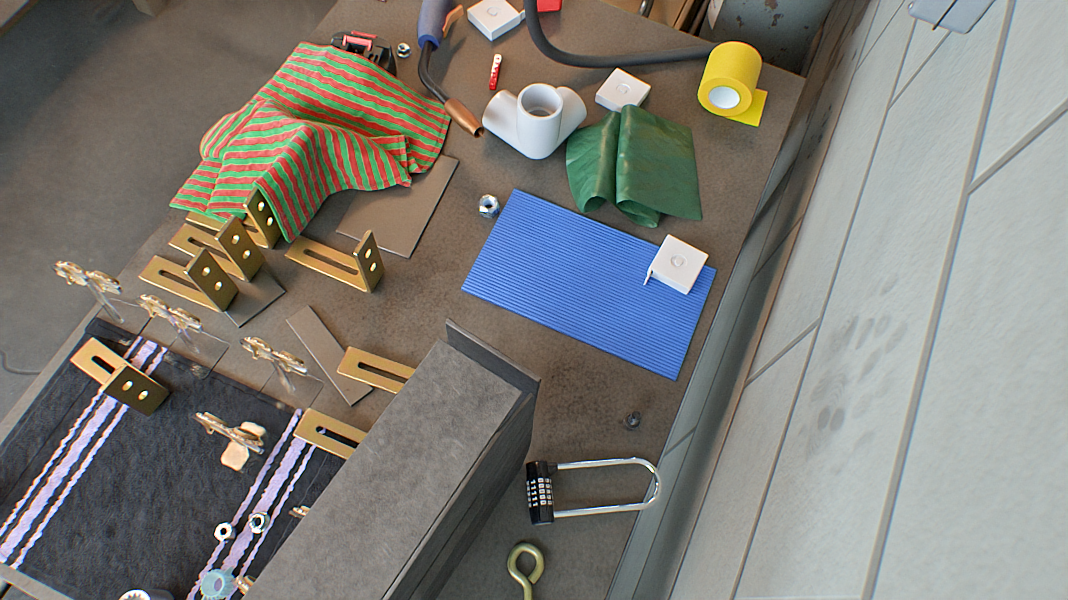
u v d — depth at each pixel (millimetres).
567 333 740
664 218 805
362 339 731
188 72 1916
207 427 600
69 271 649
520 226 790
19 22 1960
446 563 535
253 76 1919
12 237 1694
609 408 712
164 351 713
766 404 648
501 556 651
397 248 771
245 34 1977
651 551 886
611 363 732
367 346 728
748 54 828
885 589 309
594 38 910
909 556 302
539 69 885
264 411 692
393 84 823
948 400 327
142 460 668
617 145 804
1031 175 344
